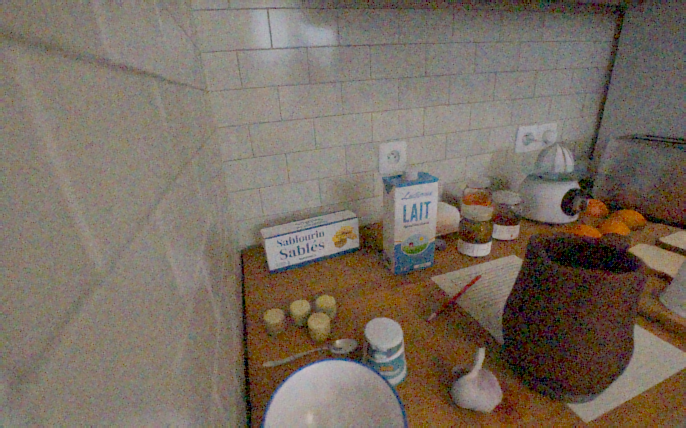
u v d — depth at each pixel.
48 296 0.073
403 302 0.514
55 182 0.083
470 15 0.715
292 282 0.594
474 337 0.430
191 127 0.331
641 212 0.720
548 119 0.897
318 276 0.607
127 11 0.172
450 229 0.734
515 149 0.888
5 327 0.059
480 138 0.845
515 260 0.604
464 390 0.320
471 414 0.328
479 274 0.570
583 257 0.351
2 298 0.059
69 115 0.096
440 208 0.736
